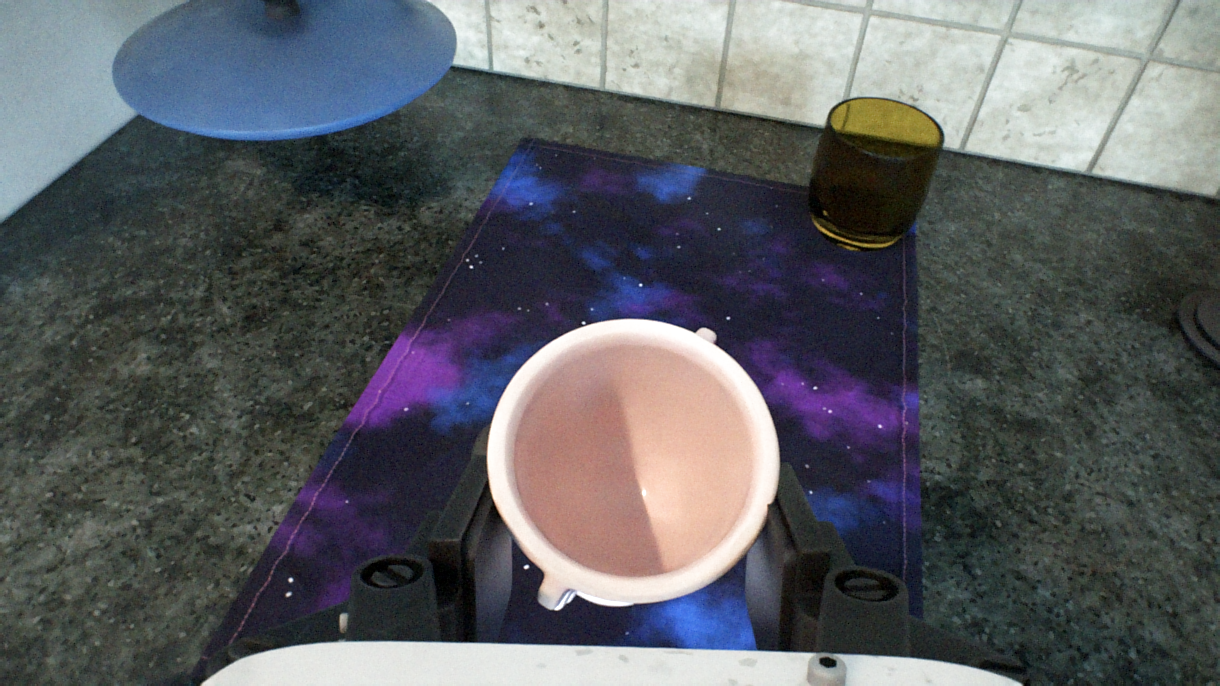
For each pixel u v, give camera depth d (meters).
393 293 0.526
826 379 0.491
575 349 0.159
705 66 0.677
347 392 0.467
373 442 0.442
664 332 0.160
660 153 0.655
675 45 0.671
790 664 0.092
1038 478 0.448
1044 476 0.449
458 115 0.681
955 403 0.484
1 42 0.529
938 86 0.642
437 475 0.430
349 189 0.602
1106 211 0.631
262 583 0.382
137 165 0.611
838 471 0.444
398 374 0.477
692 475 0.184
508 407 0.152
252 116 0.471
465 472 0.155
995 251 0.588
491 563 0.147
